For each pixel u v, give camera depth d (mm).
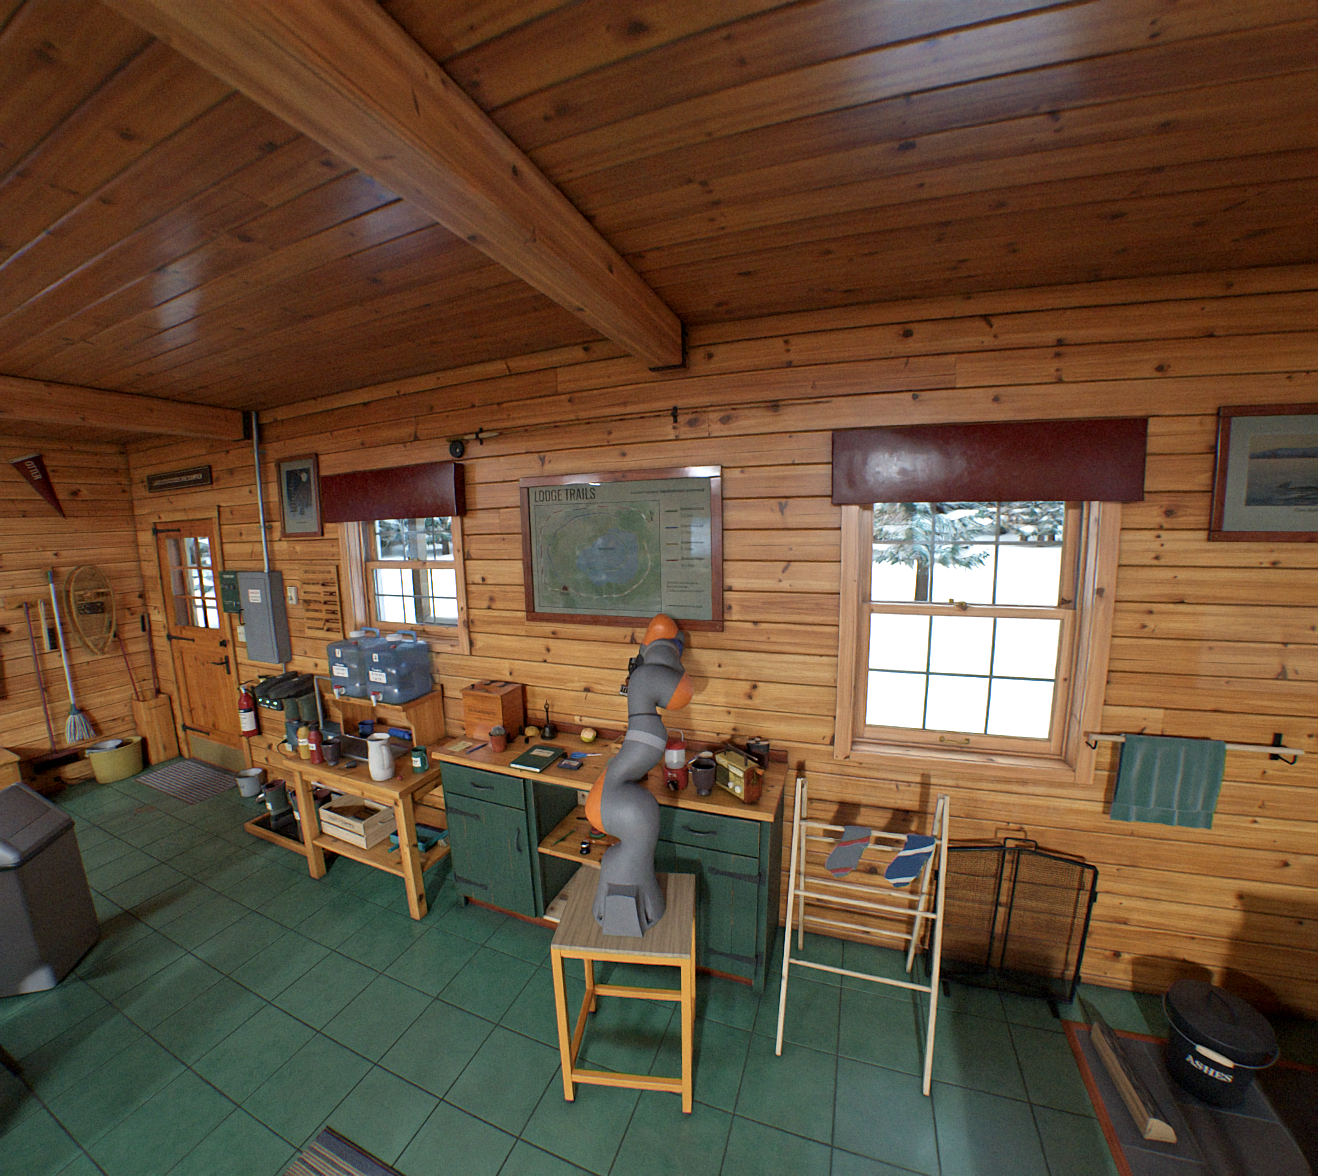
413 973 2110
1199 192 1110
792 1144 1442
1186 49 742
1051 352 1710
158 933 2247
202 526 3640
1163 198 1146
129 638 4016
